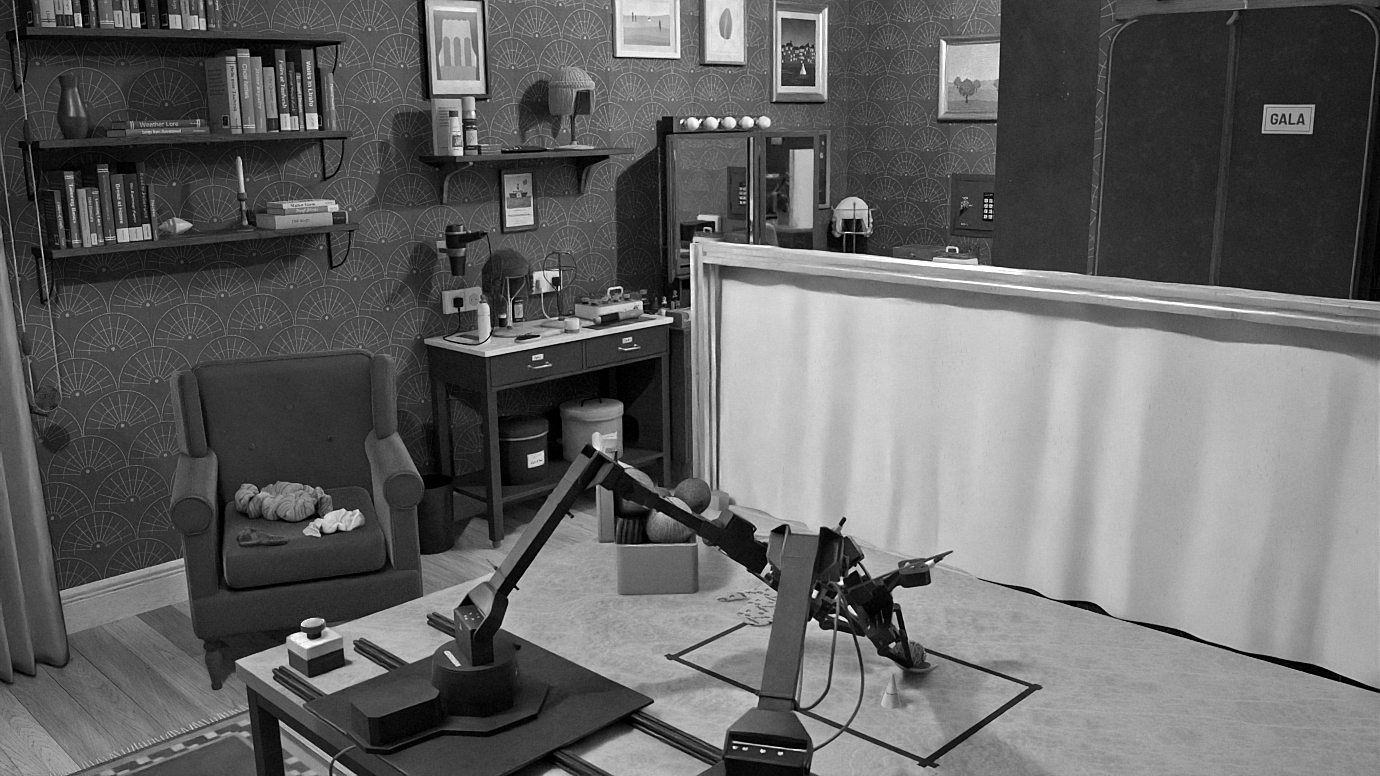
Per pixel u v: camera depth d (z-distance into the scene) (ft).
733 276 8.668
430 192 15.418
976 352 7.379
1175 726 5.692
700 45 18.446
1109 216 8.252
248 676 6.442
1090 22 8.555
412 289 15.447
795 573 4.947
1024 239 9.241
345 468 13.246
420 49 14.986
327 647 6.382
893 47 20.437
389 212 15.031
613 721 5.702
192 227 13.253
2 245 11.088
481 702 5.649
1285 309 5.872
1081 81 8.685
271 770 6.637
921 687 6.150
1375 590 5.953
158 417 13.299
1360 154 7.062
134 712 11.135
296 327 14.355
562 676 6.146
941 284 7.229
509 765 5.297
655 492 5.962
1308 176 7.277
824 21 20.395
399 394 15.546
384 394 12.862
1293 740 5.527
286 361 13.093
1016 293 6.884
